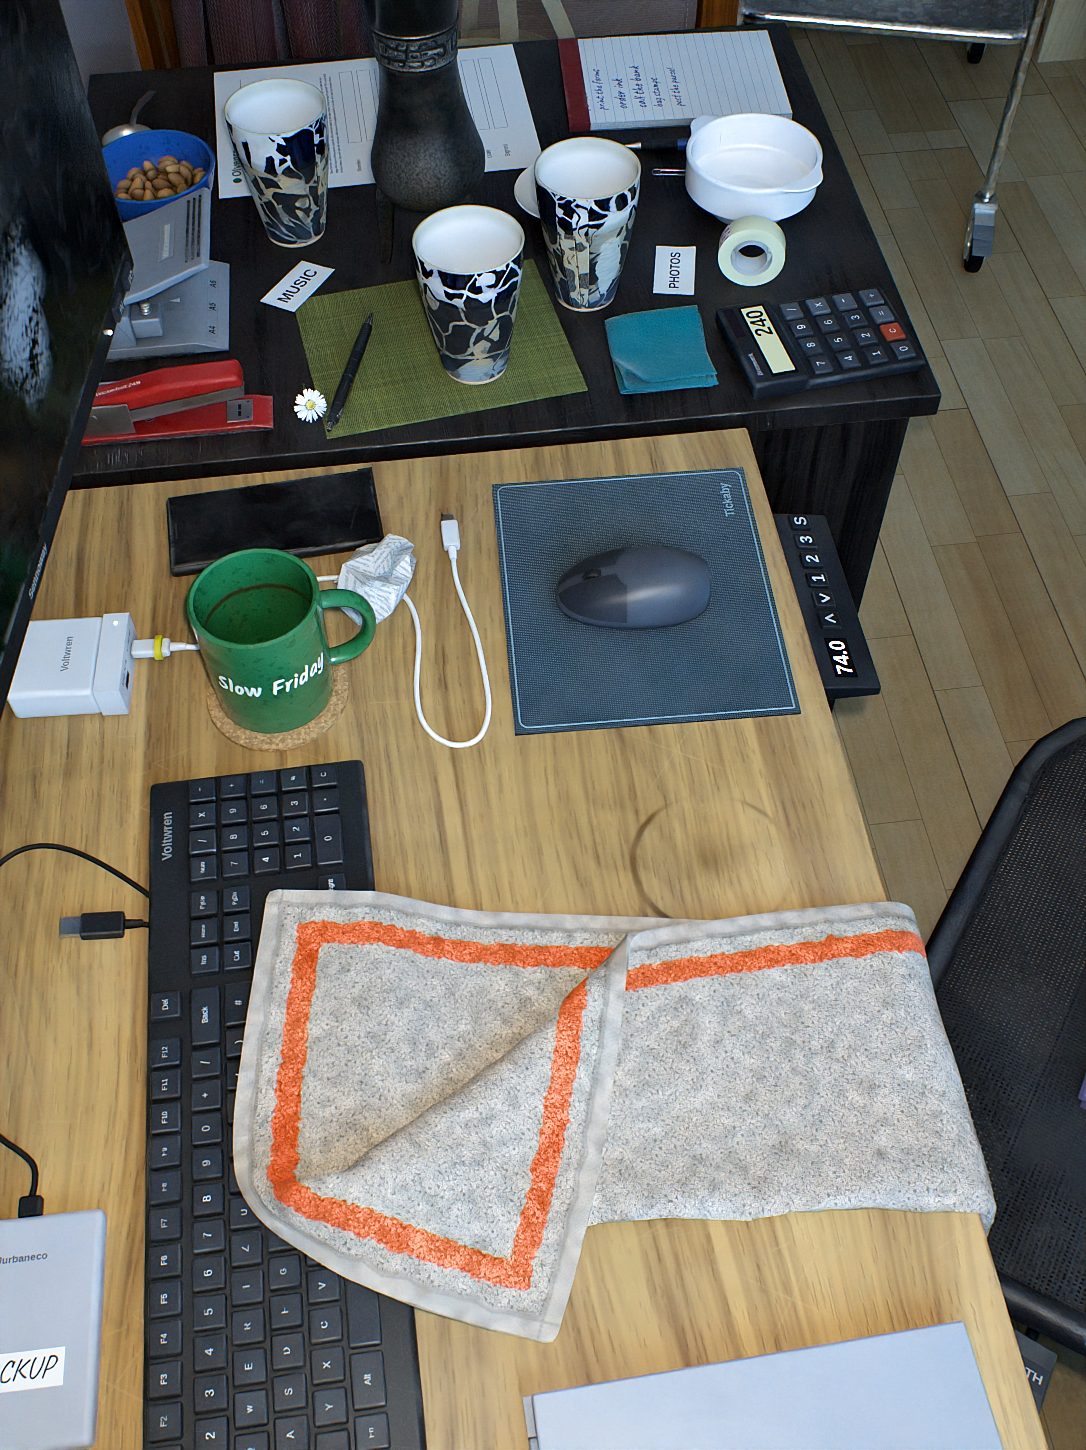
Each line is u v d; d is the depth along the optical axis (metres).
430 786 0.921
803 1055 0.804
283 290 1.211
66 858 0.893
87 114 0.820
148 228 1.164
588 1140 0.773
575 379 1.142
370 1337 0.708
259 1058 0.788
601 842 0.896
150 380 1.084
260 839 0.875
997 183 2.532
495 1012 0.825
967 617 1.956
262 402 1.127
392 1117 0.769
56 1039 0.823
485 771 0.928
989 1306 0.733
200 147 1.267
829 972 0.833
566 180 1.157
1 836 0.903
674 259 1.232
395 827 0.904
